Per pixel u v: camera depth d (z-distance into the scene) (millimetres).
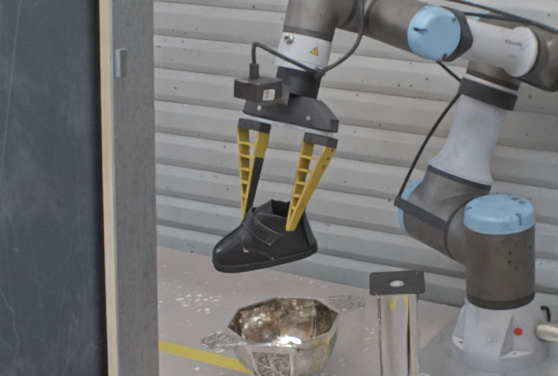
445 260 2356
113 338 1150
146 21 1123
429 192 2084
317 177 1904
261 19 2383
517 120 2210
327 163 1903
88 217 1159
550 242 2249
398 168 2350
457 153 2076
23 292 1211
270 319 2071
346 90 2352
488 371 2017
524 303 2008
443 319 2199
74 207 1165
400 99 2306
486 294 2000
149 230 1162
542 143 2201
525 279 1996
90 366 1190
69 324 1192
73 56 1135
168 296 2336
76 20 1127
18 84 1169
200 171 2555
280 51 1920
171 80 2515
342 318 2226
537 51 1955
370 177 2377
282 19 2365
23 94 1168
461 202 2047
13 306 1220
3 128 1186
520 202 2002
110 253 1134
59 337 1201
